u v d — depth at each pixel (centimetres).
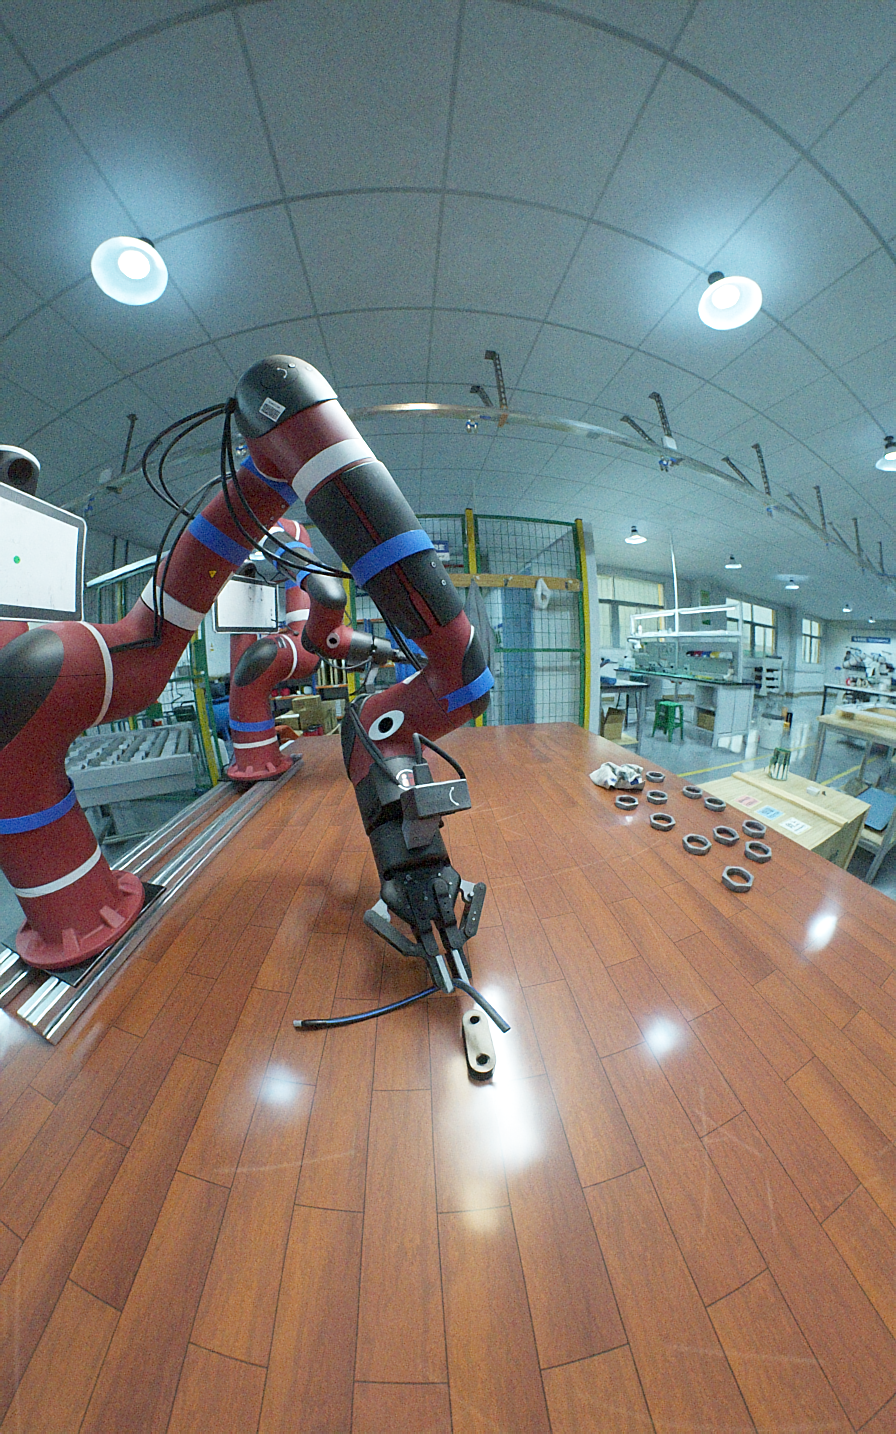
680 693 683.2
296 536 82.7
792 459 128.2
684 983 22.0
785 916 24.4
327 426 20.6
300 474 22.9
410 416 121.5
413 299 75.7
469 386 145.8
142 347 56.4
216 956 28.1
